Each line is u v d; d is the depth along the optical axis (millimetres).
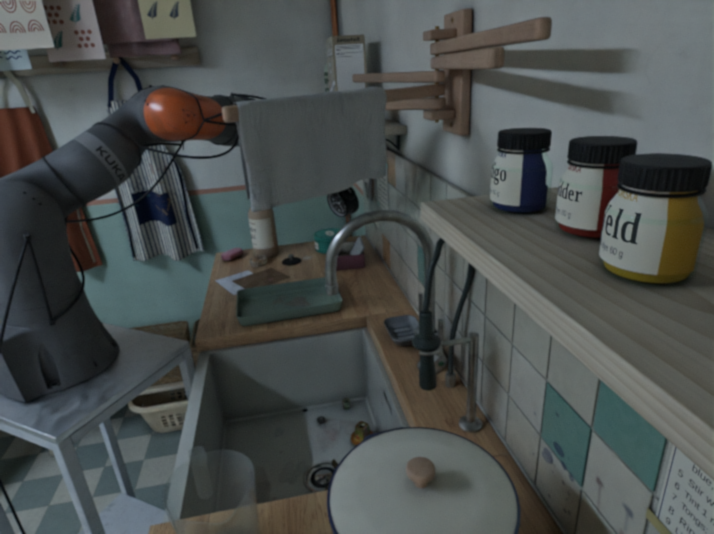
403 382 1041
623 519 554
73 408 985
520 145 443
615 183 369
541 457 731
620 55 481
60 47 1689
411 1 1082
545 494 734
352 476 583
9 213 919
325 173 731
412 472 539
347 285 1527
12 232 919
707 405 204
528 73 650
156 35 1656
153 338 1233
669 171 281
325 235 1812
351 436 1258
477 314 908
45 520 1835
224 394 1326
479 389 945
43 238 954
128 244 2219
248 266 1733
